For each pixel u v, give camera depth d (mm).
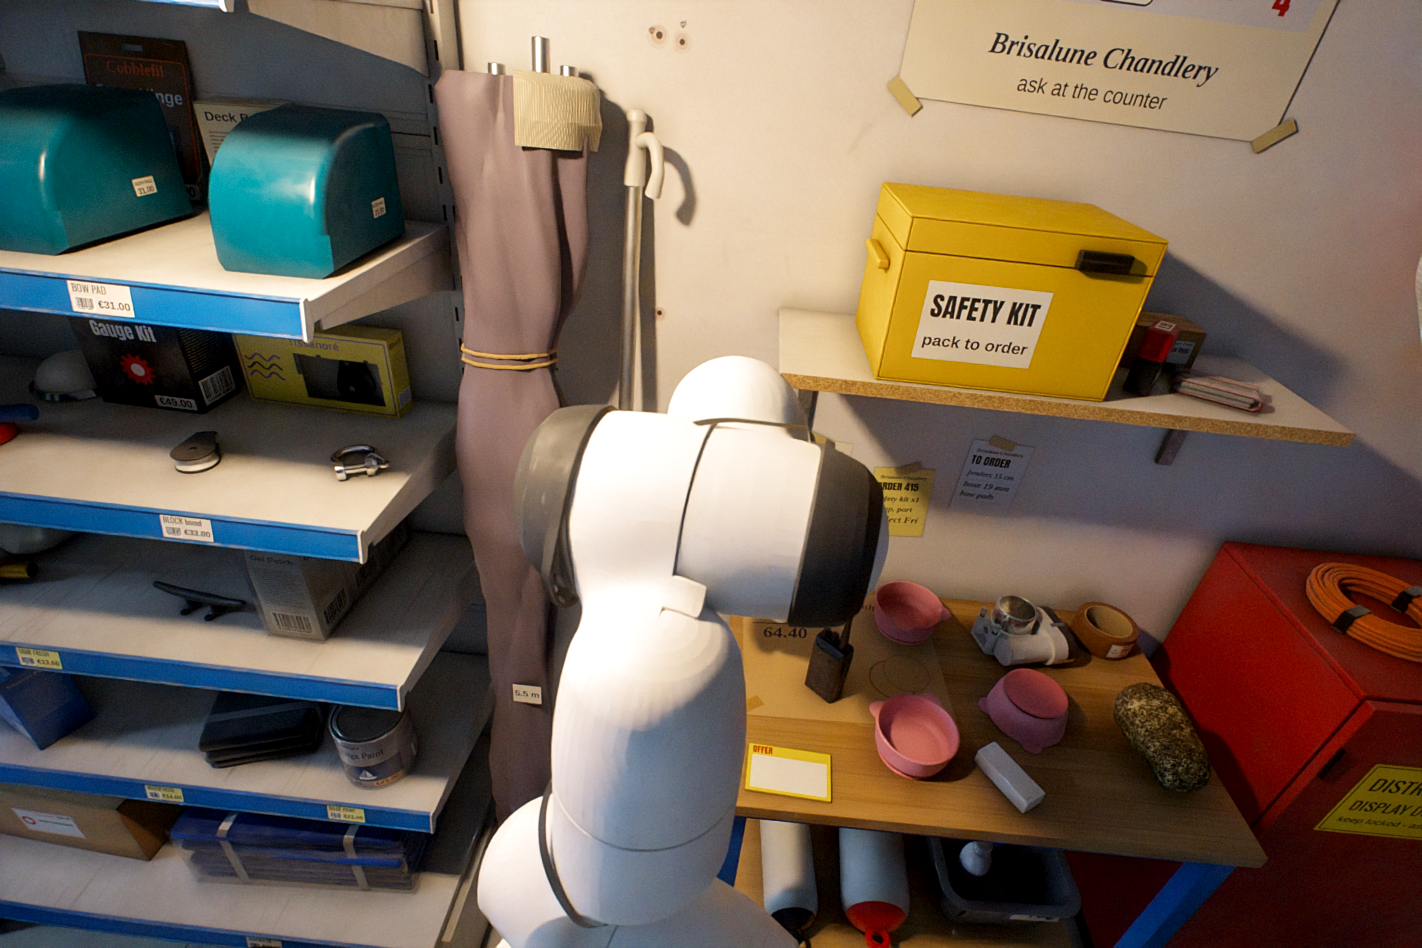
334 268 732
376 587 1135
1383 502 1186
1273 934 1241
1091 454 1168
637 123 914
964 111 908
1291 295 1009
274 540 830
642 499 359
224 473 900
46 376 1004
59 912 1193
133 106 777
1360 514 1201
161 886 1247
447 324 1057
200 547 1176
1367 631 1013
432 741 1255
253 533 827
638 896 375
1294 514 1209
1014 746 1052
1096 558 1283
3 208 696
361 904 1254
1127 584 1312
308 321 678
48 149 694
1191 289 1013
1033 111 900
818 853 1394
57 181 701
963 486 1214
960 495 1224
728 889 490
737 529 354
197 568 1133
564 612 1433
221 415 1023
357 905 1252
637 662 326
